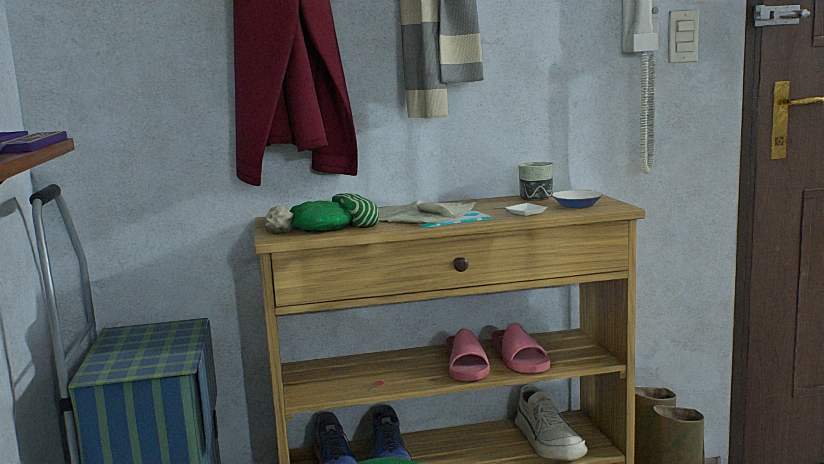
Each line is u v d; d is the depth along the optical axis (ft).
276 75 5.129
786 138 6.449
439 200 5.990
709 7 6.101
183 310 5.778
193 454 4.794
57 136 3.882
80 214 5.501
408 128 5.831
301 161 5.727
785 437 7.062
